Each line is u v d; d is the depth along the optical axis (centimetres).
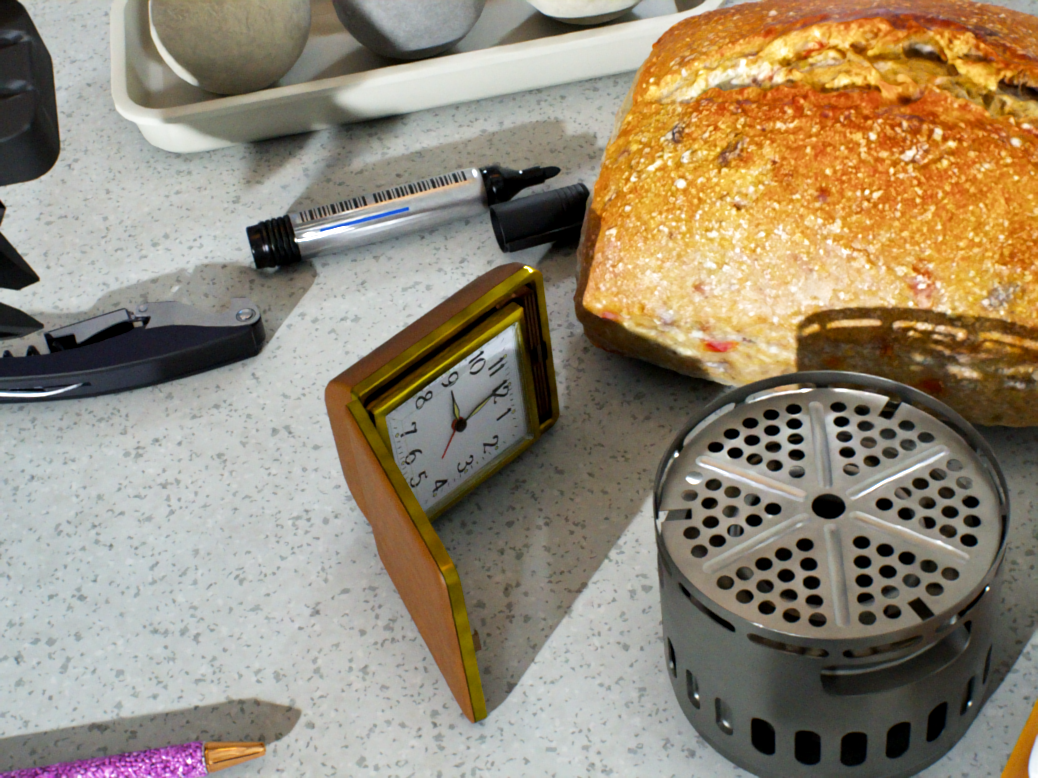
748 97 61.3
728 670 50.6
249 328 67.5
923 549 50.0
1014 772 48.7
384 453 54.3
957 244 57.5
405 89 76.5
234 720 57.0
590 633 57.9
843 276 58.3
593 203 63.7
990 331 57.6
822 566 50.0
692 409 64.2
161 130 76.1
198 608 60.3
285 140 77.8
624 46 76.8
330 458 64.4
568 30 80.8
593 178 73.8
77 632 60.1
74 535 63.1
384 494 54.1
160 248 73.6
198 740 56.6
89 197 76.5
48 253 74.1
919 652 50.1
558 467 63.0
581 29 80.7
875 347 58.9
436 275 70.7
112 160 78.1
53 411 67.6
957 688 51.1
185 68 76.8
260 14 75.4
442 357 57.7
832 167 58.7
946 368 58.4
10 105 49.6
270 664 58.3
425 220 71.6
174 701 57.7
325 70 80.6
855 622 48.6
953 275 57.5
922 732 51.4
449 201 71.5
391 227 71.4
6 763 56.7
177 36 75.8
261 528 62.5
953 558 49.8
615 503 61.6
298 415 66.1
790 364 60.4
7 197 77.1
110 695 58.1
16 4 50.9
